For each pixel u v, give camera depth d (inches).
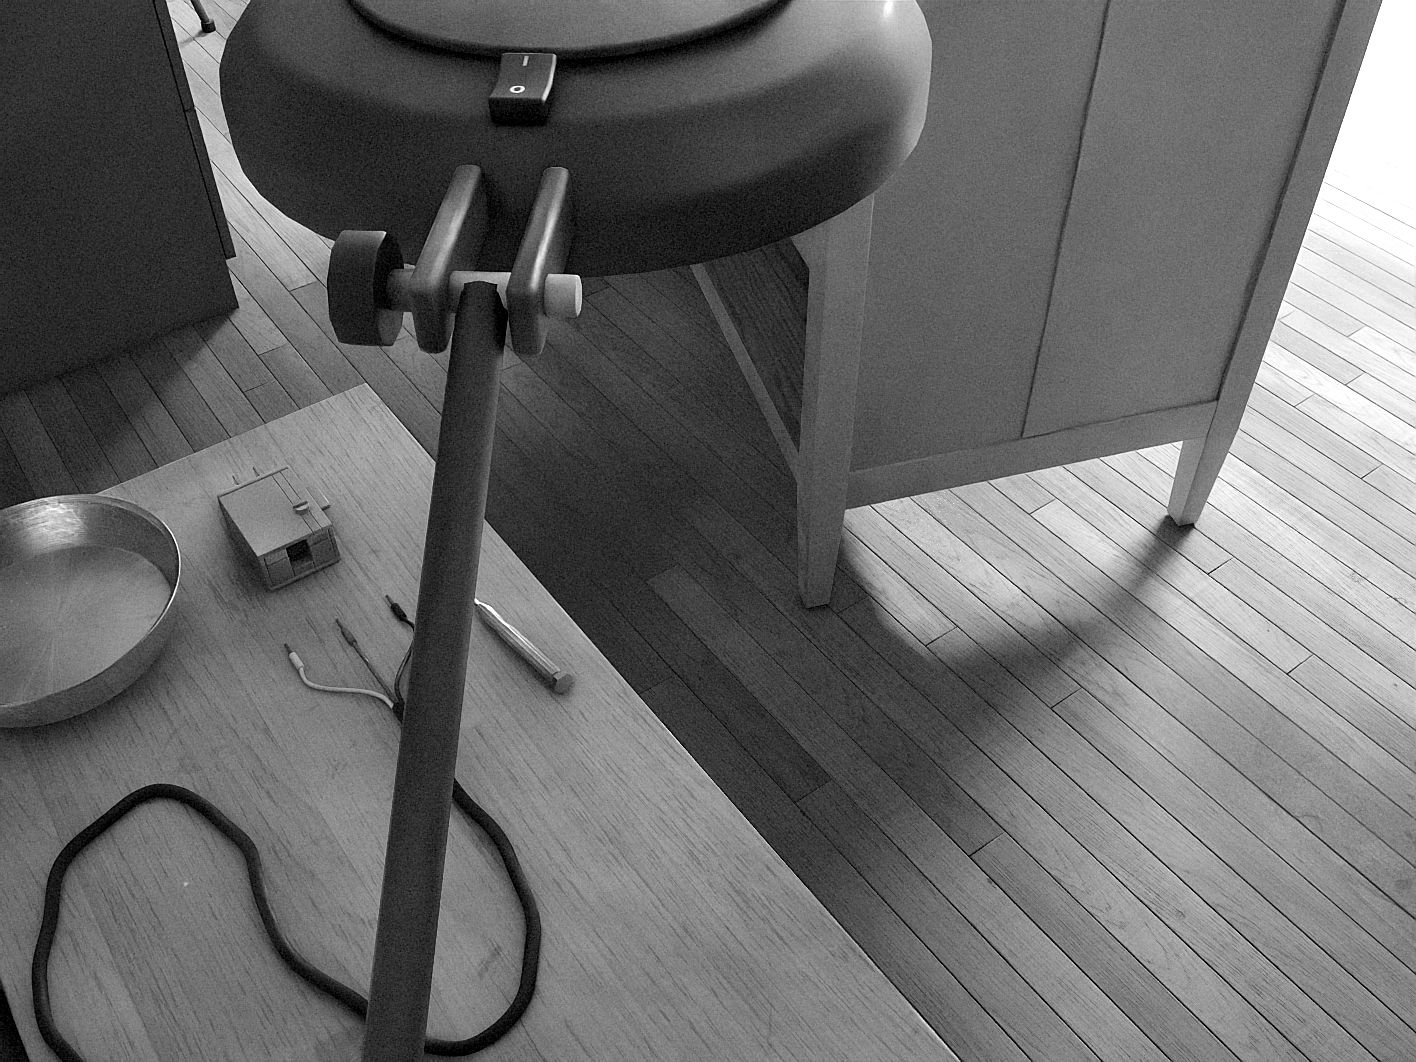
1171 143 56.72
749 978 22.99
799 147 11.42
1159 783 63.43
